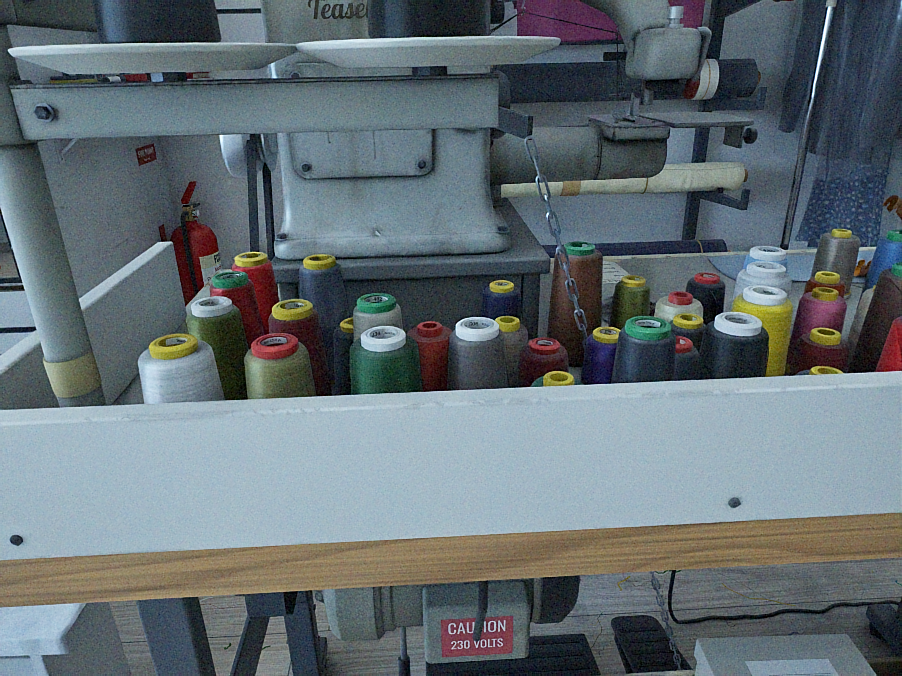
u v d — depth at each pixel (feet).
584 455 1.239
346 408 1.172
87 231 5.361
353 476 1.229
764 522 1.331
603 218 7.595
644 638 3.427
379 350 1.265
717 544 1.347
